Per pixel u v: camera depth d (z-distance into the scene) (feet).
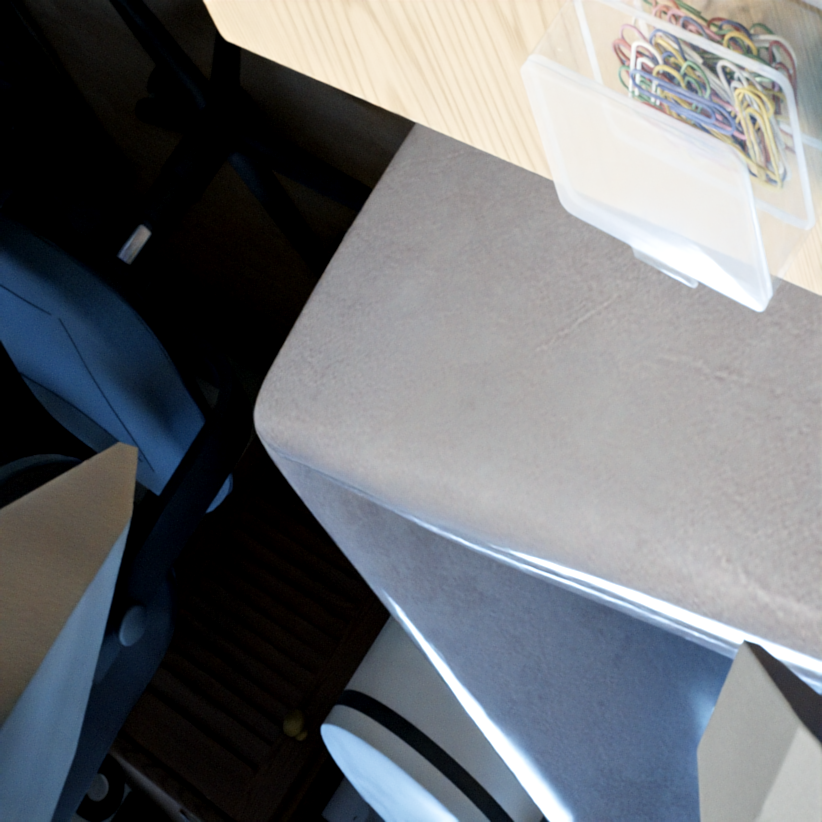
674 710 3.991
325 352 3.663
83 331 7.977
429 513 3.341
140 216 8.785
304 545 9.732
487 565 3.797
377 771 7.586
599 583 3.025
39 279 7.863
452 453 3.271
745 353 2.941
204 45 9.477
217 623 9.685
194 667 9.582
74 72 10.969
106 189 11.369
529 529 3.105
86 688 0.460
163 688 9.629
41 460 7.618
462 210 3.614
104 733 8.379
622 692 3.955
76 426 9.239
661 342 3.074
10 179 7.859
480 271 3.471
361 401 3.508
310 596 9.564
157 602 8.247
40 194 8.005
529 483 3.114
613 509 2.963
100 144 11.312
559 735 4.055
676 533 2.854
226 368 8.195
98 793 11.386
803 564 2.670
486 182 3.615
